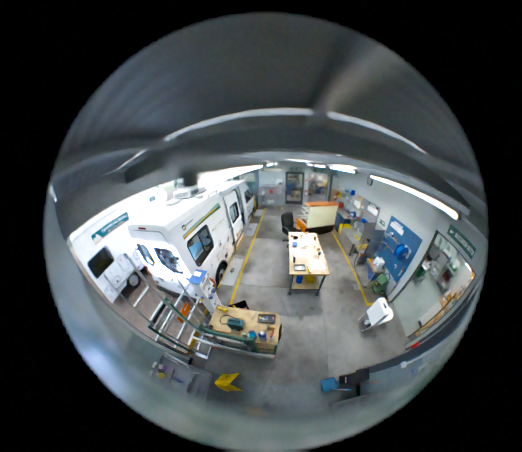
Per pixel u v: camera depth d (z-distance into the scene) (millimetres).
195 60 78
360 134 643
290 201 8457
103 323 113
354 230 4340
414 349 352
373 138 628
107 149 203
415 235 1614
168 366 759
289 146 566
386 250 2616
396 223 2257
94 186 399
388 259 2493
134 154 583
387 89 104
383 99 165
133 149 354
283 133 535
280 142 561
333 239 4763
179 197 3049
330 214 4613
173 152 619
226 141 581
